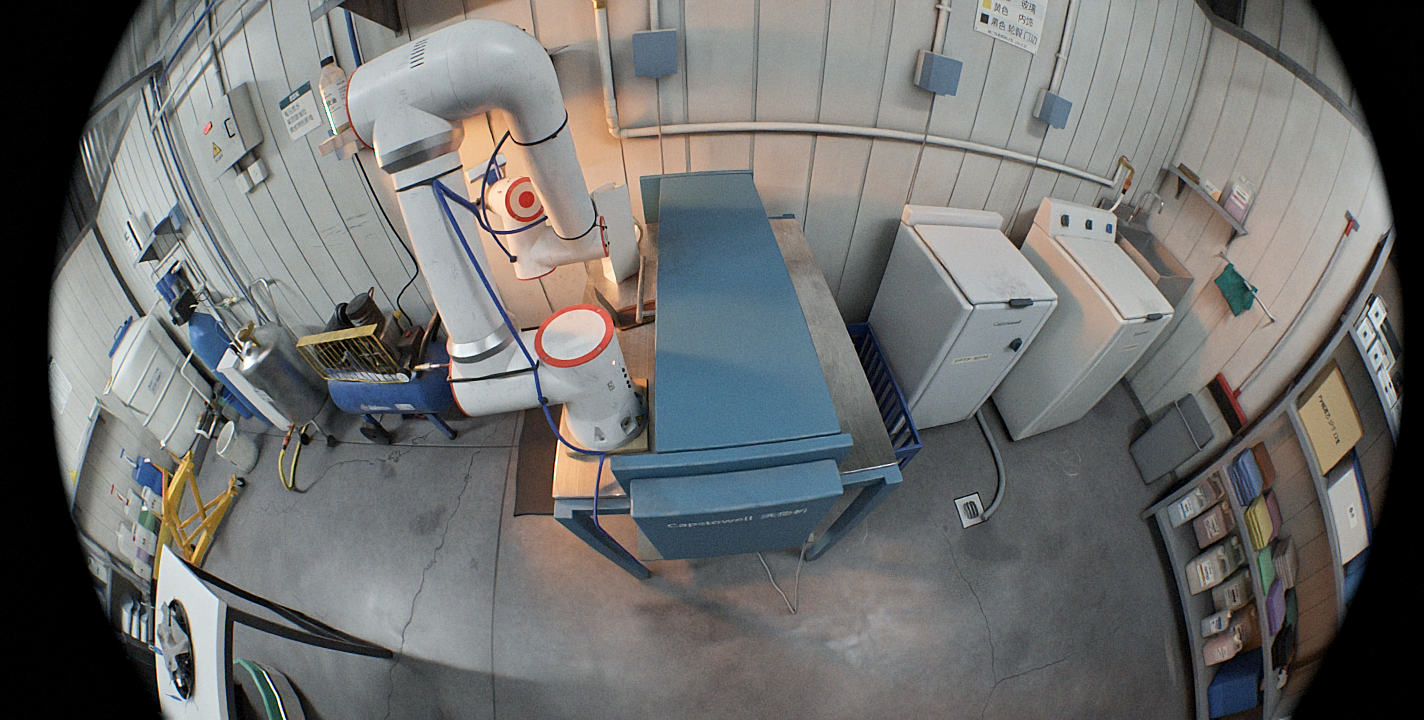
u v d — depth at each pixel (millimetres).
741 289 696
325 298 1158
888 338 1397
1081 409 1321
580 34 751
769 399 542
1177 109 771
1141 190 1170
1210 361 936
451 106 294
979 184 1198
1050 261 1131
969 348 1069
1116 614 802
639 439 643
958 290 968
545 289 1371
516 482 1321
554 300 1412
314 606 769
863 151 1099
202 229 607
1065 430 1444
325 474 1207
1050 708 638
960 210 1171
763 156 1094
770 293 689
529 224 612
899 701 811
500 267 1258
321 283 1102
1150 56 637
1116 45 666
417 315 1346
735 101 956
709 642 992
